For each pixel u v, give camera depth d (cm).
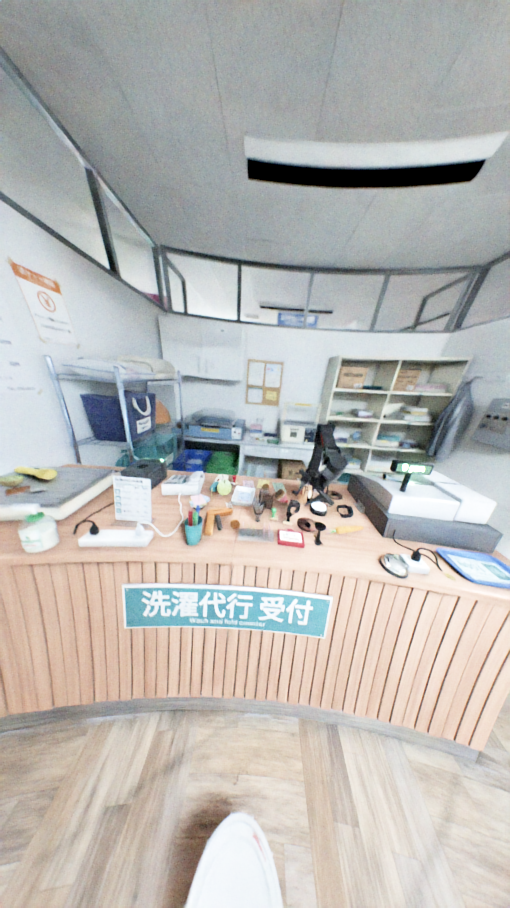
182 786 100.4
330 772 105.8
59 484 100.3
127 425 136.1
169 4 100.9
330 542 92.0
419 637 95.3
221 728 110.8
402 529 97.2
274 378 272.5
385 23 99.1
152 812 96.9
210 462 274.7
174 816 96.4
